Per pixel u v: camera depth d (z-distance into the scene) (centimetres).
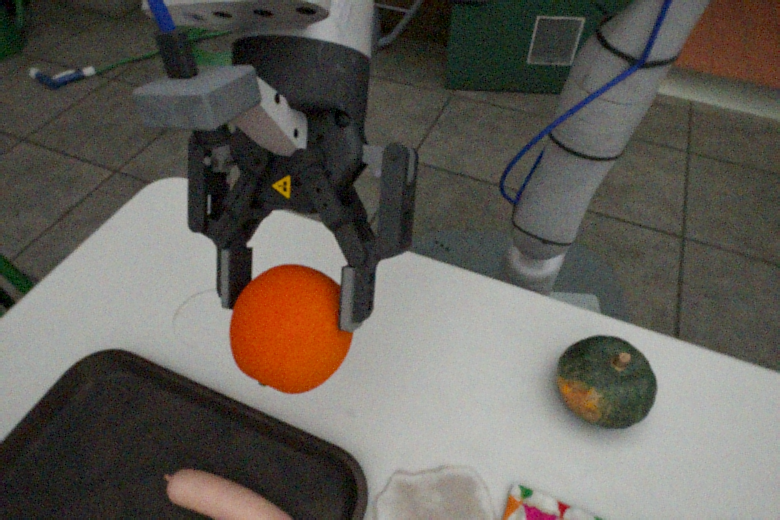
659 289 135.5
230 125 182.4
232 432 37.3
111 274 47.3
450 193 159.6
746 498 34.7
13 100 192.8
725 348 123.8
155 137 177.6
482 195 159.1
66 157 170.2
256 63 23.9
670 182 163.9
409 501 34.6
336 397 39.5
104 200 156.6
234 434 37.2
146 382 39.7
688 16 42.5
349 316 26.9
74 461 35.8
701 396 39.7
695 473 35.8
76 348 42.1
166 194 54.5
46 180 162.6
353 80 25.2
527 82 193.7
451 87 197.2
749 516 34.0
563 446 37.1
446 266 48.2
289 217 52.3
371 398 39.5
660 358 41.9
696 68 211.7
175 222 51.7
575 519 33.4
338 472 35.2
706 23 239.6
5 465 34.9
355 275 26.9
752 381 40.5
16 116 185.9
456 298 45.8
